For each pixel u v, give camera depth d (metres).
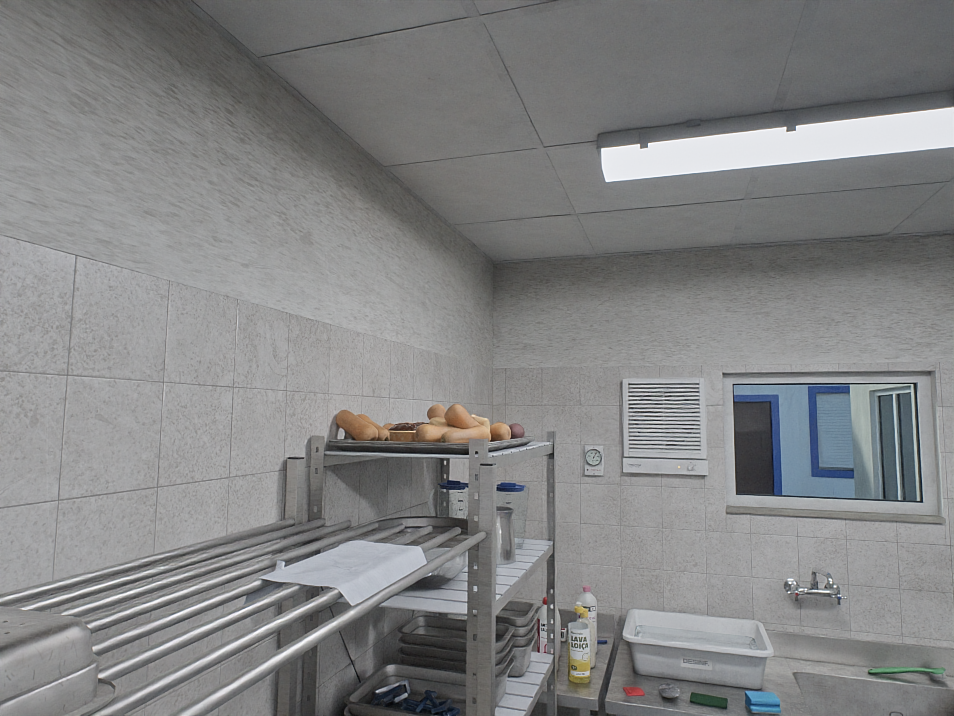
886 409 5.307
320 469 1.485
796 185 2.009
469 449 1.379
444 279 2.421
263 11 1.166
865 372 2.616
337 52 1.295
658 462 2.741
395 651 1.941
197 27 1.174
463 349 2.624
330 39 1.251
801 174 1.919
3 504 0.819
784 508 2.647
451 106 1.517
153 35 1.073
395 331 1.985
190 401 1.139
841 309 2.611
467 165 1.873
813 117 1.489
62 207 0.906
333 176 1.638
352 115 1.567
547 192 2.093
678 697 2.165
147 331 1.049
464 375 2.633
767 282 2.707
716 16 1.168
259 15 1.178
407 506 2.049
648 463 2.753
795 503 2.649
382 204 1.913
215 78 1.218
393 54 1.301
